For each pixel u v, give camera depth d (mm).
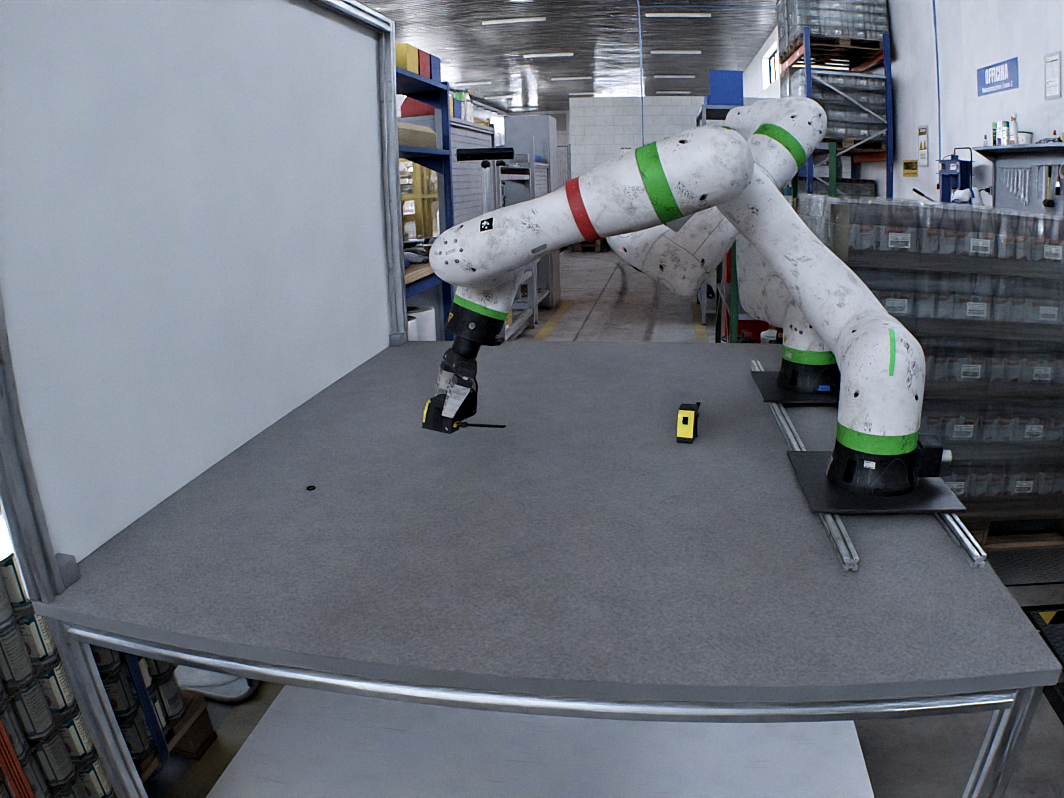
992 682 679
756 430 1476
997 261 2164
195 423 1305
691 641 803
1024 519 2331
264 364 1563
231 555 1016
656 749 1328
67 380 958
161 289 1186
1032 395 2264
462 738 1378
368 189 2119
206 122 1277
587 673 756
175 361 1237
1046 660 679
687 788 1219
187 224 1250
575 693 752
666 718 757
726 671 745
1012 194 5143
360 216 2070
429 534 1082
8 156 799
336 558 1012
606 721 1418
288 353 1674
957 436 2348
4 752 970
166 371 1211
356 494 1227
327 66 1780
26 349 870
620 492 1209
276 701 1473
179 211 1222
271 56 1491
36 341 889
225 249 1386
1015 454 2325
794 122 1437
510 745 1357
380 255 2241
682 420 1409
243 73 1386
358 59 1974
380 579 956
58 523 934
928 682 689
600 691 746
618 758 1311
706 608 866
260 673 828
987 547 2382
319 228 1809
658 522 1098
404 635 831
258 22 1415
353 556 1018
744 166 1037
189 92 1208
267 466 1356
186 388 1274
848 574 916
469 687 770
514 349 2238
